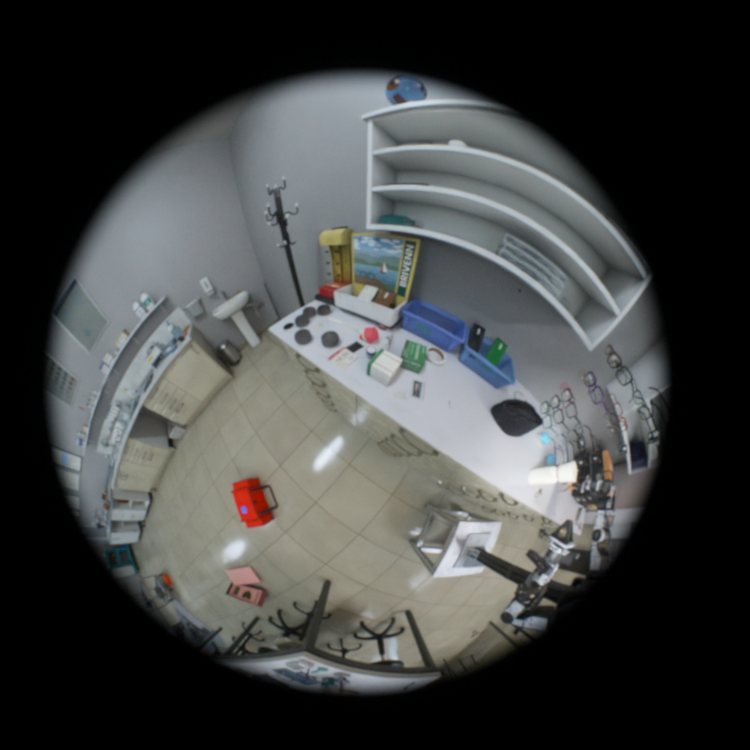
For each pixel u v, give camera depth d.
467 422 0.368
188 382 0.860
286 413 1.241
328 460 1.026
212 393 1.255
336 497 0.860
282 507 0.770
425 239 0.359
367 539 0.654
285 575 0.354
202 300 0.876
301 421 1.204
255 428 1.139
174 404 0.730
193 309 0.797
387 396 0.427
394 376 0.467
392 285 0.529
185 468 0.716
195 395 0.988
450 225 0.246
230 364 1.568
